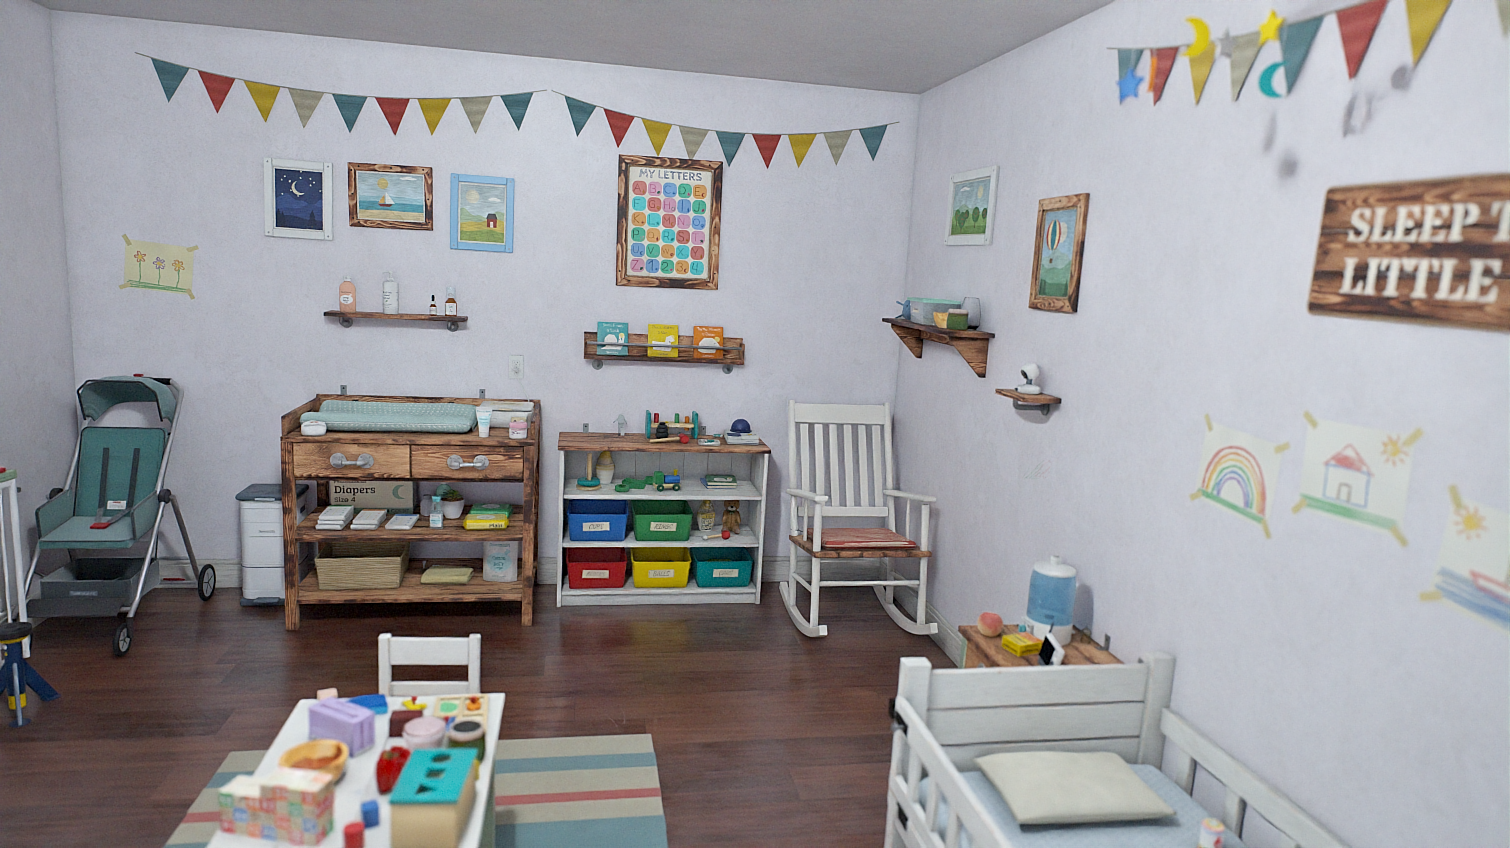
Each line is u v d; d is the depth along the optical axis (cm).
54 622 391.5
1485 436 170.8
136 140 403.0
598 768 302.9
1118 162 290.3
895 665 396.5
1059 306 320.2
